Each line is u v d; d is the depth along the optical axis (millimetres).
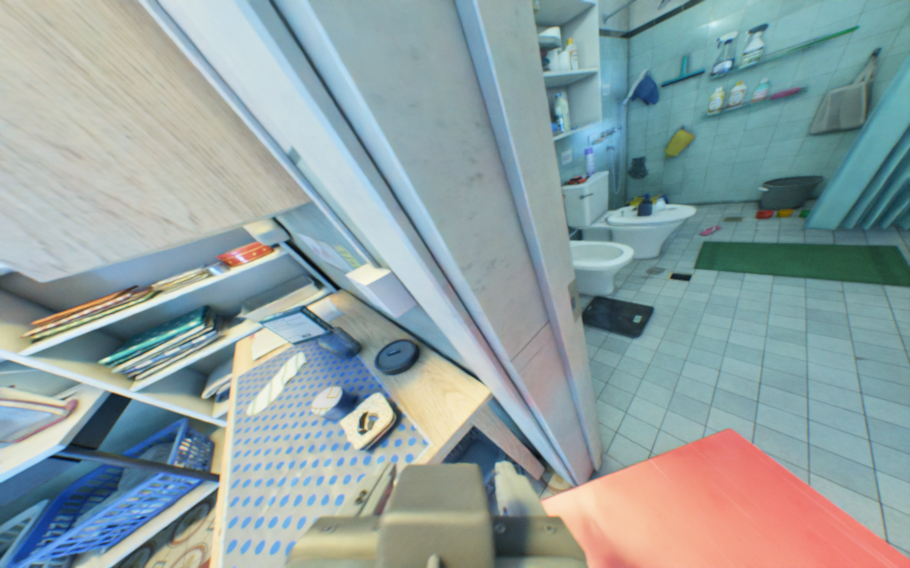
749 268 1360
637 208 1667
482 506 68
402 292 298
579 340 360
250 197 235
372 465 355
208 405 1034
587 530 253
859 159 1120
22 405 687
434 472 88
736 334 1044
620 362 1080
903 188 1137
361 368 557
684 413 842
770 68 1541
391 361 527
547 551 74
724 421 792
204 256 1089
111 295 864
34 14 150
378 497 117
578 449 545
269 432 465
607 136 1991
